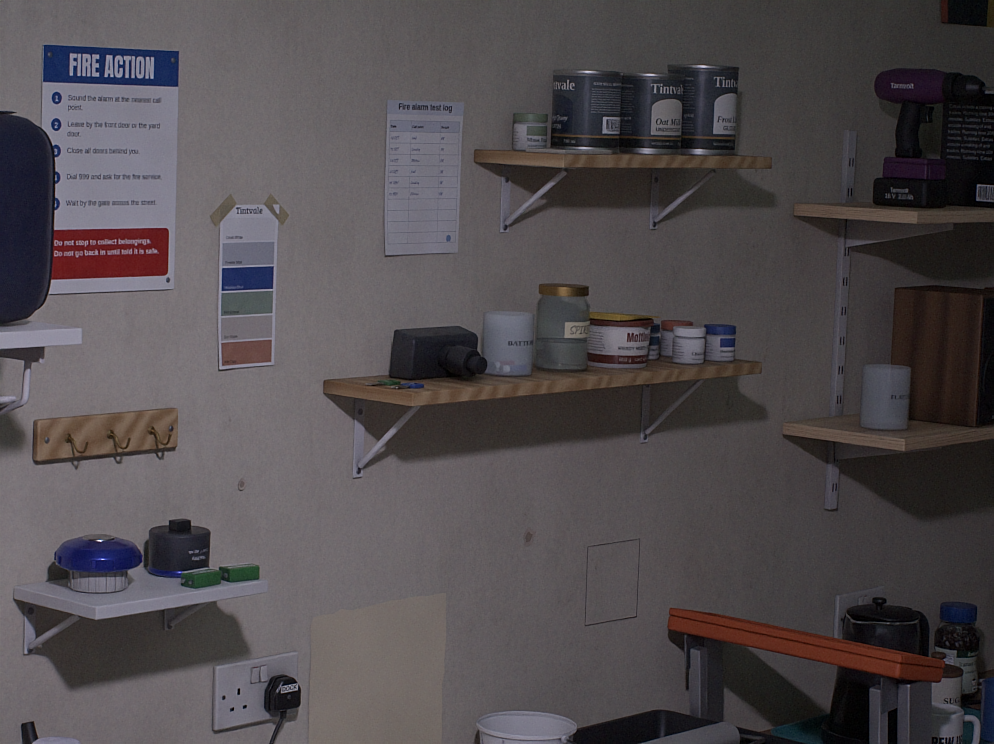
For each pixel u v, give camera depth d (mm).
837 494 4303
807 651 3777
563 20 3679
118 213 3101
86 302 3083
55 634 3031
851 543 4370
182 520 3146
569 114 3585
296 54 3298
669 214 3907
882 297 4365
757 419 4131
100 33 3058
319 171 3349
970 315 4173
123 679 3187
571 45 3698
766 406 4146
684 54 3894
